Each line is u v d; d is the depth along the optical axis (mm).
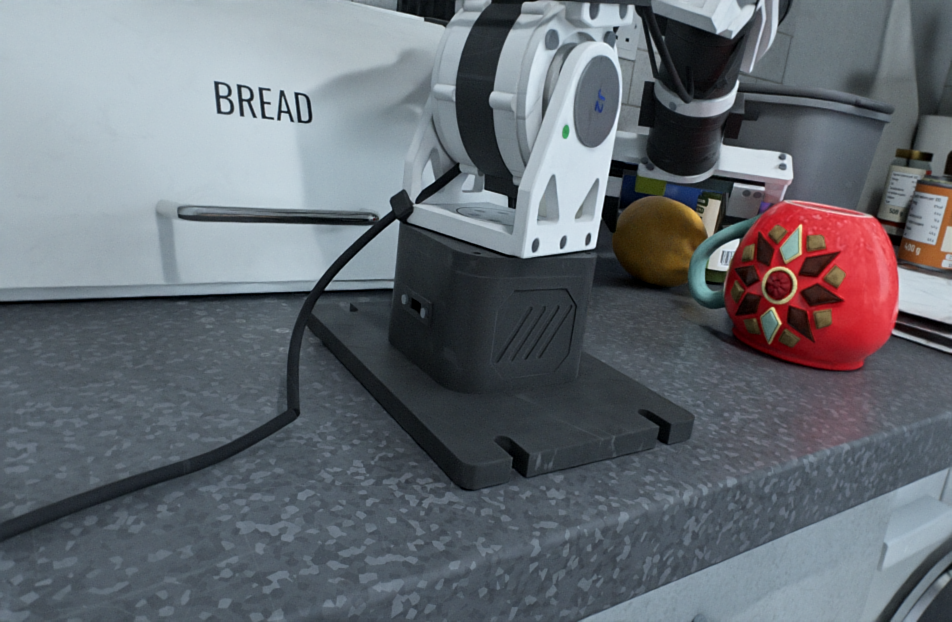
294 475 236
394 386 293
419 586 195
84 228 353
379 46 487
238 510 213
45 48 354
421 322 314
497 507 235
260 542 200
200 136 386
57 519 195
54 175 345
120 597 172
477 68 291
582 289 316
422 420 266
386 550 205
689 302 561
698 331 482
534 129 287
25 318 332
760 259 441
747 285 446
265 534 204
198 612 171
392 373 306
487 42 290
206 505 213
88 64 363
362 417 284
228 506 214
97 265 359
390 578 193
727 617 389
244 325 366
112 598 172
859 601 497
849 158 972
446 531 218
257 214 364
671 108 469
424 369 313
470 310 288
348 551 202
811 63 1254
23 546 184
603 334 443
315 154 424
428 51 514
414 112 473
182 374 298
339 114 439
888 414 378
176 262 380
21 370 280
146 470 226
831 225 425
